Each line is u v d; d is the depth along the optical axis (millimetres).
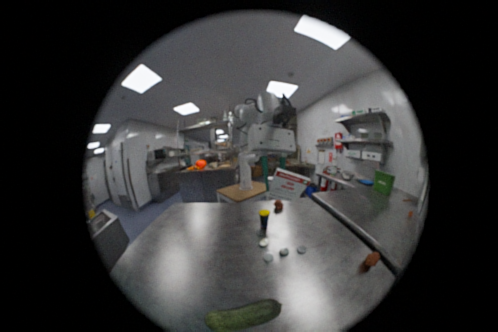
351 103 870
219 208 524
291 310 88
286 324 55
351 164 1245
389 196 396
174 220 383
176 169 3094
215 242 297
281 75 1103
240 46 469
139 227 1112
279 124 264
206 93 1532
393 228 130
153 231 275
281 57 664
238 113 515
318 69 720
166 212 436
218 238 317
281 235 331
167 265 163
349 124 1067
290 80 1212
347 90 803
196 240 293
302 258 226
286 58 668
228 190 877
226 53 567
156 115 1609
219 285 154
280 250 254
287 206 532
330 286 116
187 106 1863
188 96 1434
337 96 1095
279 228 368
